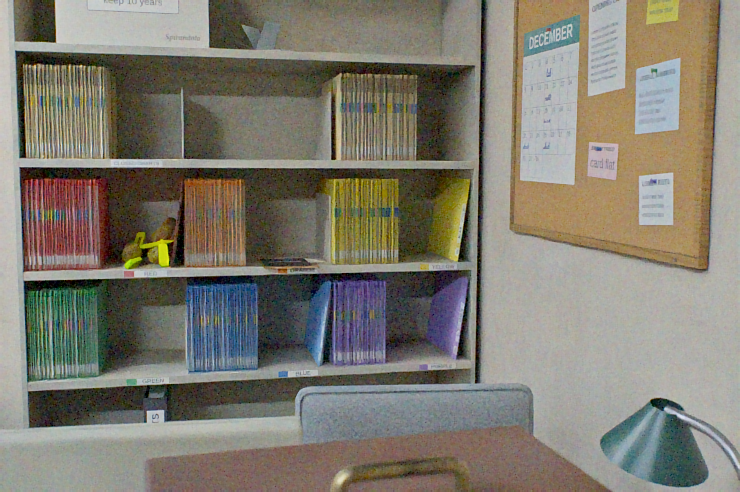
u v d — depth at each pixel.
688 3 1.369
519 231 2.074
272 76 2.527
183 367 2.314
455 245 2.415
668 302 1.468
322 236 2.473
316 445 0.561
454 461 0.447
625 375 1.617
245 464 0.525
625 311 1.613
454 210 2.466
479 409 1.470
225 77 2.497
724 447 0.820
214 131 2.505
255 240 2.564
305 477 0.504
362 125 2.282
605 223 1.655
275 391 2.624
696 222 1.350
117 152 2.432
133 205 2.474
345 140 2.295
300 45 2.537
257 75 2.517
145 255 2.393
